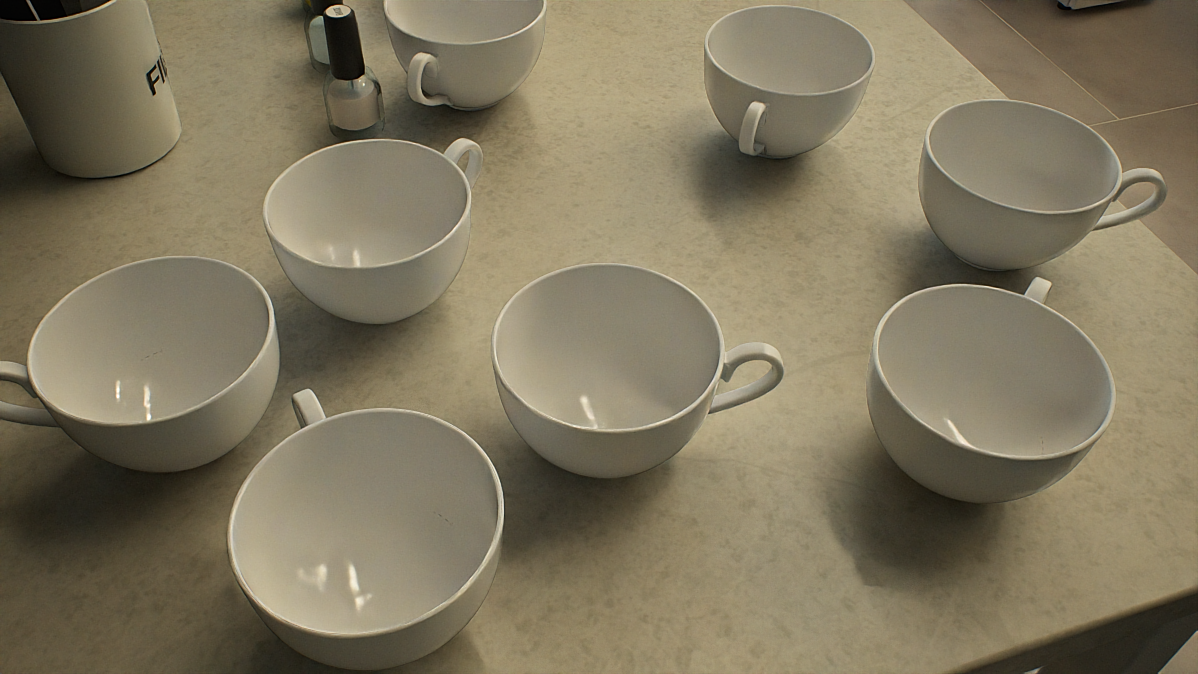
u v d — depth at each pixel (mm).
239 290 458
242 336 471
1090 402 430
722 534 437
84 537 429
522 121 639
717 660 398
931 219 536
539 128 634
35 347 418
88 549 425
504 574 421
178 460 414
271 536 392
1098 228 542
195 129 625
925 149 526
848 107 573
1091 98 2043
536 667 394
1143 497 455
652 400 469
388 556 415
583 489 451
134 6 547
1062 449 436
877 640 405
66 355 440
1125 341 521
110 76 550
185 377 473
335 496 413
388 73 672
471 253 554
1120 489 458
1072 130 546
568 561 426
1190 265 1709
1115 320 531
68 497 442
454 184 511
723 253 559
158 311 469
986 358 471
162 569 419
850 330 521
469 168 538
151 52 570
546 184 596
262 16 717
